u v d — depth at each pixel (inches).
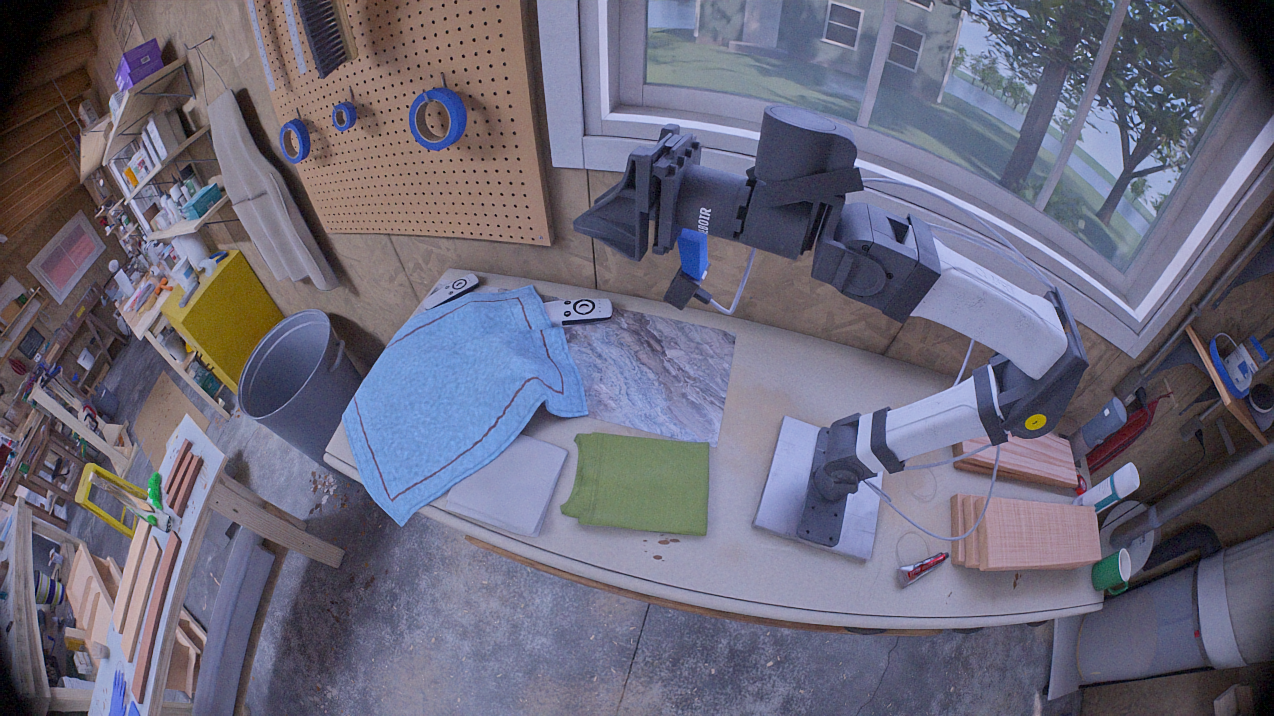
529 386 23.80
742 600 19.97
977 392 12.66
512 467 23.94
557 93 19.63
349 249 36.65
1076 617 35.38
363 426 25.16
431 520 55.51
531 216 27.53
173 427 58.93
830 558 20.99
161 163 15.84
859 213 10.69
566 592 50.75
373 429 24.95
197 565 40.99
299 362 50.95
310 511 53.65
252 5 9.32
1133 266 14.22
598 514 22.16
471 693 40.79
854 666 43.04
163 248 46.40
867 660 43.31
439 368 27.39
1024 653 37.31
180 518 21.02
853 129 19.87
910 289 10.07
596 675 43.99
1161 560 18.51
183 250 37.11
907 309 10.64
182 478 23.11
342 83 18.67
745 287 29.25
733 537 21.99
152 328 36.54
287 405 37.13
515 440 24.93
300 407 39.61
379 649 42.36
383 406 26.03
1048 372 8.96
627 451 24.64
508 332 28.08
